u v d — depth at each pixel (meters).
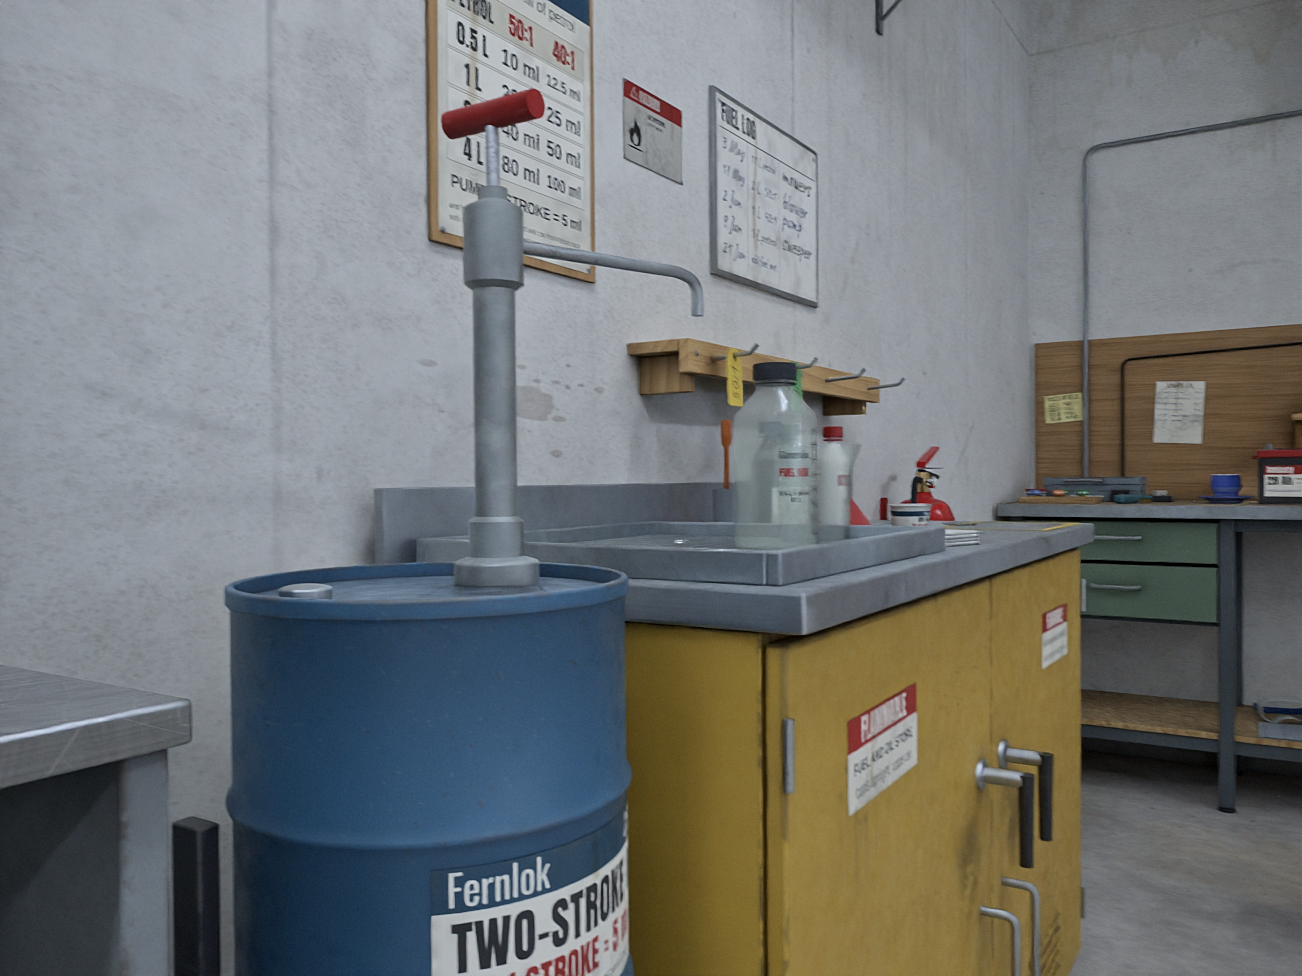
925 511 1.643
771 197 1.927
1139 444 3.557
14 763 0.382
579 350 1.437
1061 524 1.898
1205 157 3.454
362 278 1.107
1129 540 3.119
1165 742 3.087
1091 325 3.654
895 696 1.069
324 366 1.064
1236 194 3.406
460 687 0.632
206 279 0.950
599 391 1.477
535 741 0.655
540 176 1.350
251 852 0.667
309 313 1.048
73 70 0.848
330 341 1.071
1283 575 3.352
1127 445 3.578
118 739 0.415
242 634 0.673
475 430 0.815
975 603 1.328
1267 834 2.811
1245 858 2.638
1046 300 3.735
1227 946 2.149
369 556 1.115
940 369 2.848
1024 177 3.693
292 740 0.640
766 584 0.876
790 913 0.853
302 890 0.639
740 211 1.822
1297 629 3.333
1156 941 2.175
